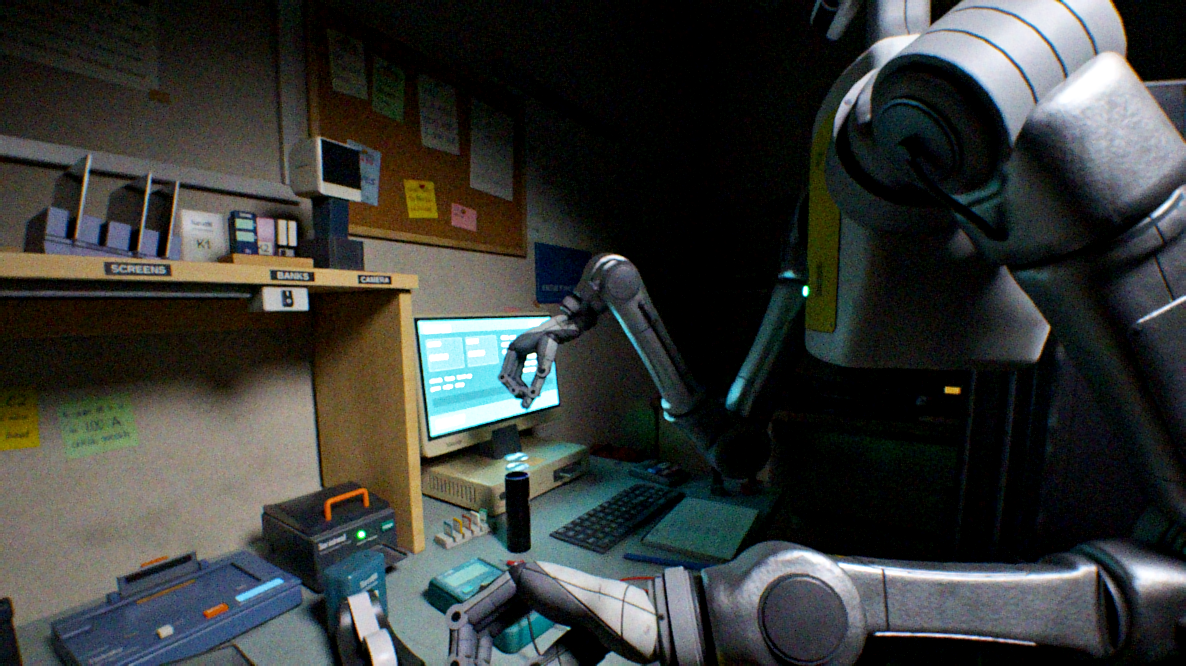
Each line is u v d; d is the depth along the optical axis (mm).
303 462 846
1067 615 312
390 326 702
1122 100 238
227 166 718
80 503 597
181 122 665
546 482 965
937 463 2047
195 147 682
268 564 627
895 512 2153
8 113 519
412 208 996
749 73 2286
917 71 272
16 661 397
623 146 1738
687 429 753
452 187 1083
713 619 285
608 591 309
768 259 2335
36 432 559
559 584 321
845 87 428
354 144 880
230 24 704
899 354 425
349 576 519
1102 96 238
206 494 721
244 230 562
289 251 605
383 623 504
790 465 2191
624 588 313
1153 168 239
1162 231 251
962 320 394
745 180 2352
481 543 766
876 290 404
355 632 488
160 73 639
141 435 650
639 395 1960
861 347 431
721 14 2238
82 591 601
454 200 1090
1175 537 322
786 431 2053
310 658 503
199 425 709
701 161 2404
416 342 853
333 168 641
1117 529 408
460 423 925
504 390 1025
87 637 480
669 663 292
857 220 403
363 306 733
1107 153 241
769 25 2213
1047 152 251
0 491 534
